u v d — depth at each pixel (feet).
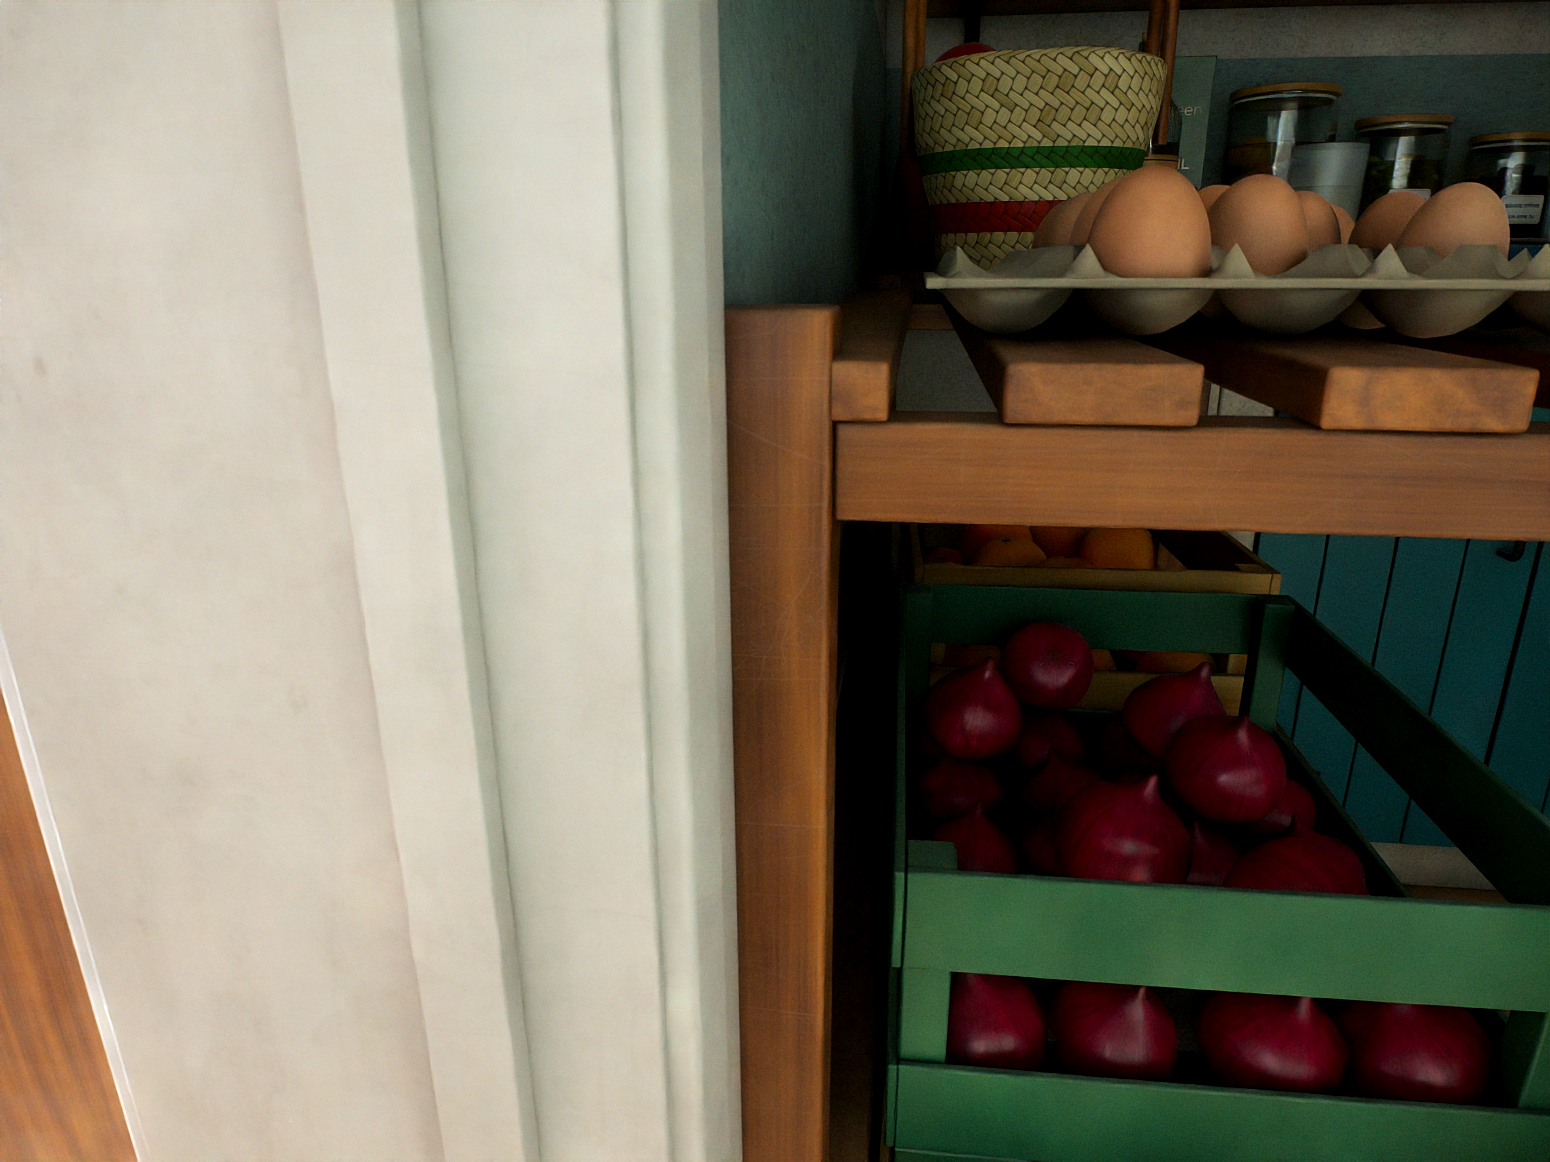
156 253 0.808
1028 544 3.071
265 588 0.894
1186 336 1.377
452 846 0.906
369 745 0.932
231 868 1.006
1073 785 2.205
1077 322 1.555
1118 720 2.614
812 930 1.160
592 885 0.945
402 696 0.863
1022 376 0.934
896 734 1.756
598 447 0.806
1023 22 5.187
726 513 0.984
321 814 0.966
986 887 1.344
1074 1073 1.542
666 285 0.779
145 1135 1.159
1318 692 2.246
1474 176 5.098
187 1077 1.116
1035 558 3.042
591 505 0.823
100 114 0.778
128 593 0.918
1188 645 2.525
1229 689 2.745
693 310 0.827
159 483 0.876
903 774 1.614
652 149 0.746
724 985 1.081
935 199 2.885
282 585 0.891
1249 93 4.693
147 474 0.875
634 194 0.758
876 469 0.996
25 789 1.582
